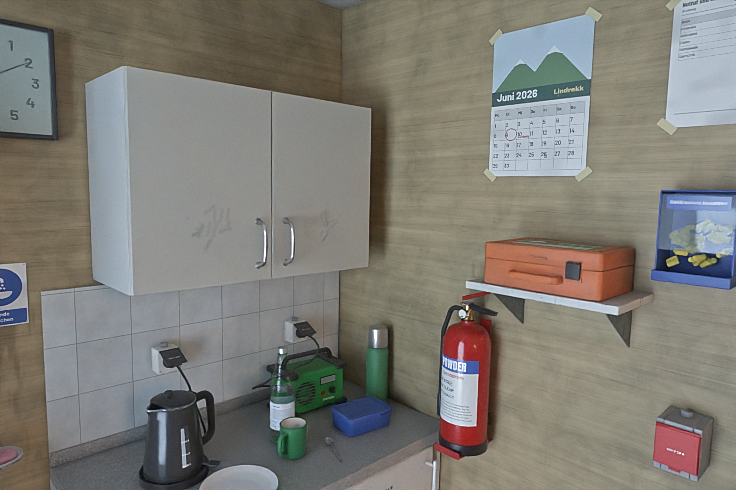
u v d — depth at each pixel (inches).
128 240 48.82
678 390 48.57
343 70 80.08
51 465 56.15
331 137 63.98
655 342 49.78
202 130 52.22
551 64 55.56
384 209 75.40
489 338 60.23
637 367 51.12
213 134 53.08
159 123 49.16
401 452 61.66
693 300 47.22
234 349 71.02
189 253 52.43
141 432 62.76
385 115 74.11
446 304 68.10
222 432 64.95
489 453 64.56
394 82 72.46
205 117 52.32
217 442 62.38
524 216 59.09
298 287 77.75
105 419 59.90
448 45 65.36
